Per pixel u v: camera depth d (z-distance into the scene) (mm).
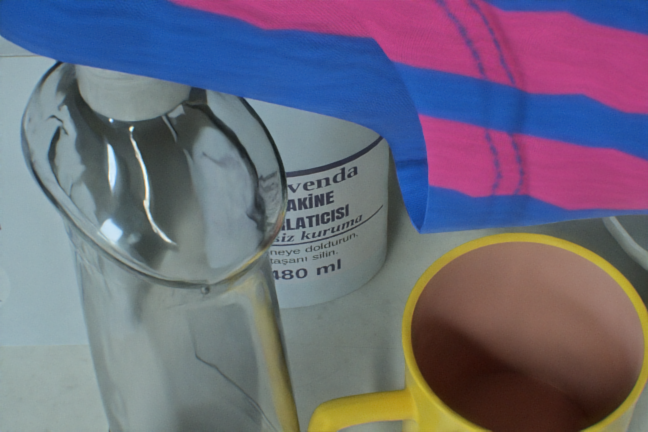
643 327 487
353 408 484
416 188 300
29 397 590
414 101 264
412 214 299
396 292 619
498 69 261
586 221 641
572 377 560
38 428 581
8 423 583
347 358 598
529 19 253
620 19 256
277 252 578
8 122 491
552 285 526
